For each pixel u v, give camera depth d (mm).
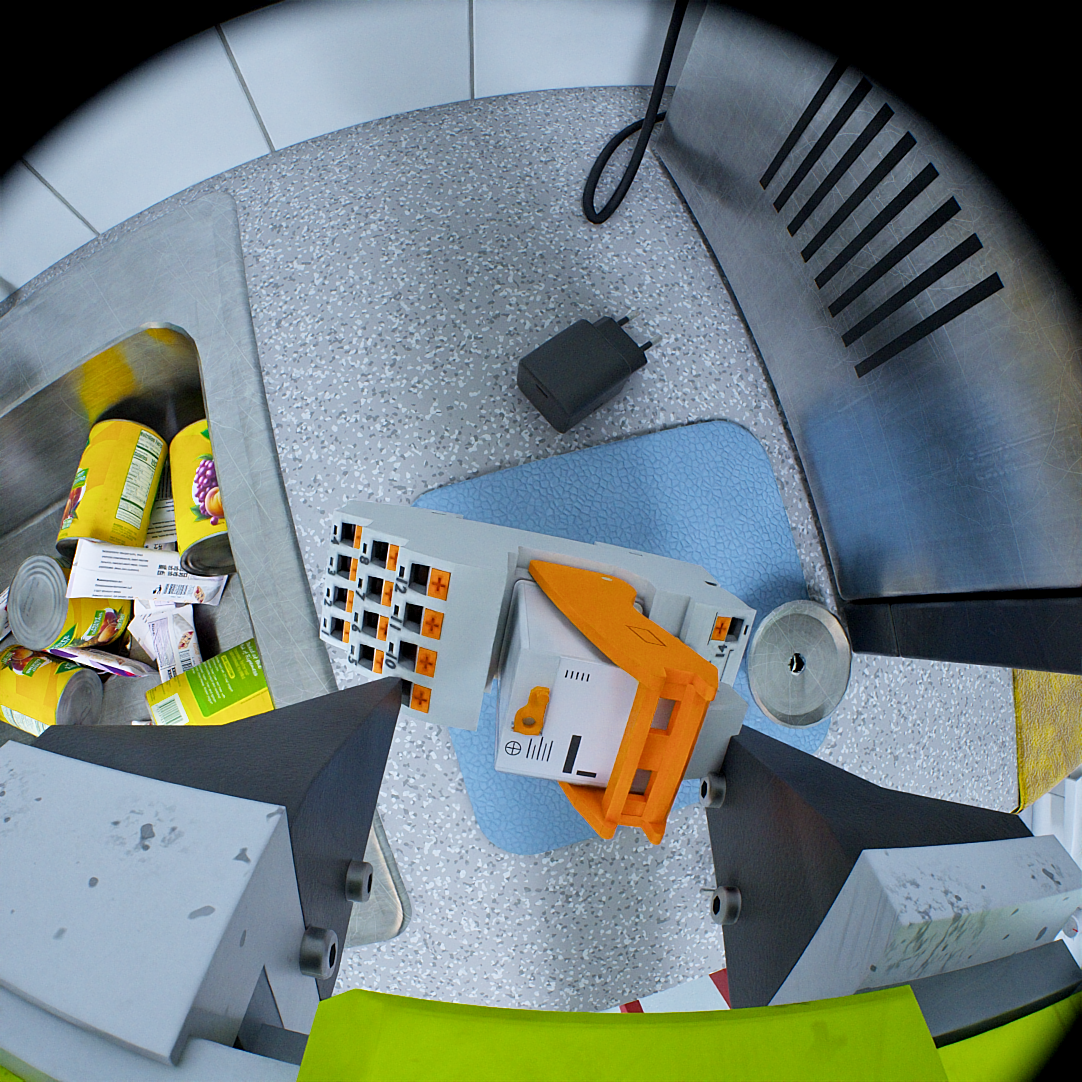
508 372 317
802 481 322
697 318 316
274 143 298
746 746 90
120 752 60
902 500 227
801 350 262
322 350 314
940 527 206
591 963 333
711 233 291
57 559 389
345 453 317
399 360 315
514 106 306
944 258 138
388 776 325
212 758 62
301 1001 59
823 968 54
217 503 392
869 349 209
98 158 230
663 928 332
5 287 294
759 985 68
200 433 401
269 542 316
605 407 318
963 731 331
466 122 306
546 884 330
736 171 233
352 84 262
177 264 306
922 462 204
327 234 310
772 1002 63
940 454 191
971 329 144
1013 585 169
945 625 220
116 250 302
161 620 459
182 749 63
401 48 238
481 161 309
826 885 58
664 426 319
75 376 320
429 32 227
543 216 312
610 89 306
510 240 312
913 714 330
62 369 307
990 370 144
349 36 214
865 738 330
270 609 318
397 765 325
